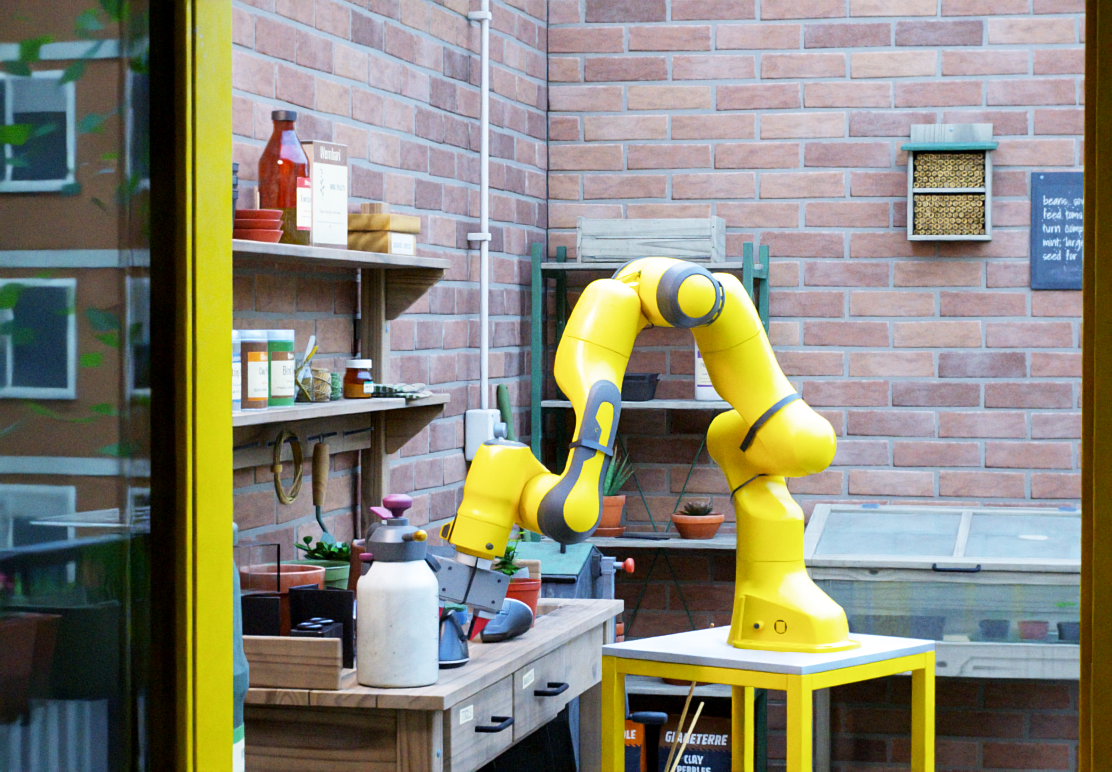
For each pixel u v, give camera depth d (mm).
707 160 6588
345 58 4972
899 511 6434
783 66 6540
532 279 6367
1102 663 2362
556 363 4089
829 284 6533
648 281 4099
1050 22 6404
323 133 4840
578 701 5209
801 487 6561
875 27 6492
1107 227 2350
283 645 3762
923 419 6493
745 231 6575
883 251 6502
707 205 6591
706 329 4170
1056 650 6005
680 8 6591
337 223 4466
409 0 5402
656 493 6639
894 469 6514
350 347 5016
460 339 5833
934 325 6481
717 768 6395
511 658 4116
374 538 3797
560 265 6353
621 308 4066
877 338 6512
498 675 4017
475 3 5935
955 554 6085
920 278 6485
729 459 4283
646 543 6328
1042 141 6415
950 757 6504
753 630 4231
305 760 3765
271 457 4445
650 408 6637
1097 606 2361
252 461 4350
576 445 3996
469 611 4932
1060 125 6405
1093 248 2413
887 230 6501
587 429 4000
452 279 5757
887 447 6514
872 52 6495
